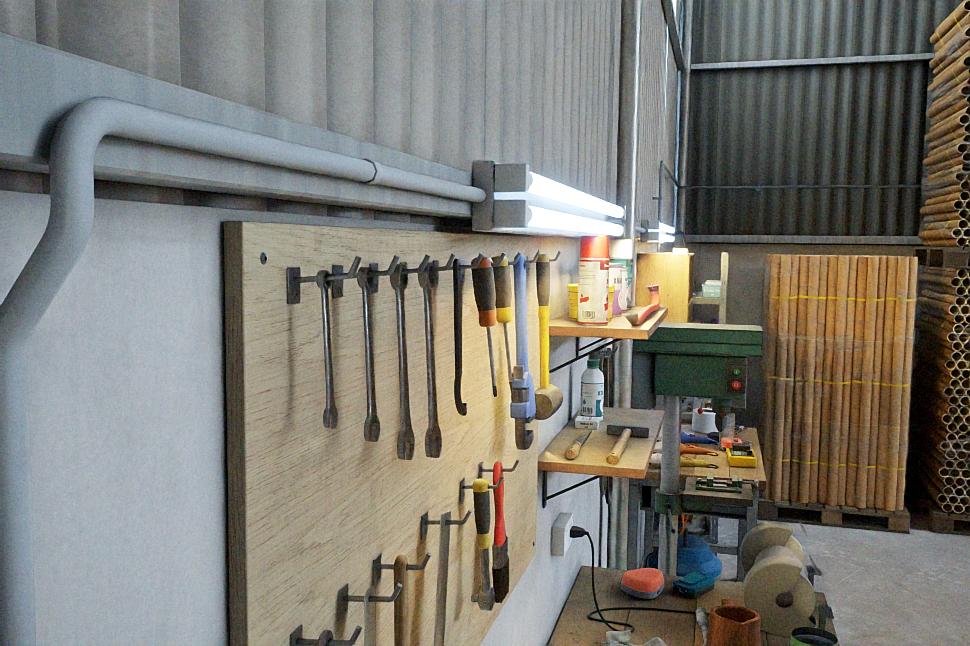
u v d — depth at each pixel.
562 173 2.109
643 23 3.968
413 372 1.059
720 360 3.223
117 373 0.567
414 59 1.142
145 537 0.601
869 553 5.180
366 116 0.947
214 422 0.678
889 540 5.416
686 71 6.733
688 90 6.755
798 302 5.674
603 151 2.874
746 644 1.848
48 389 0.509
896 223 6.527
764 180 6.747
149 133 0.482
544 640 2.089
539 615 2.016
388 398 0.981
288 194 0.683
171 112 0.532
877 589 4.636
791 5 6.600
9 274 0.478
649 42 4.313
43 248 0.434
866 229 6.606
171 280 0.618
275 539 0.739
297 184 0.691
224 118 0.588
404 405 0.920
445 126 1.266
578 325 1.861
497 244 1.434
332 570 0.853
